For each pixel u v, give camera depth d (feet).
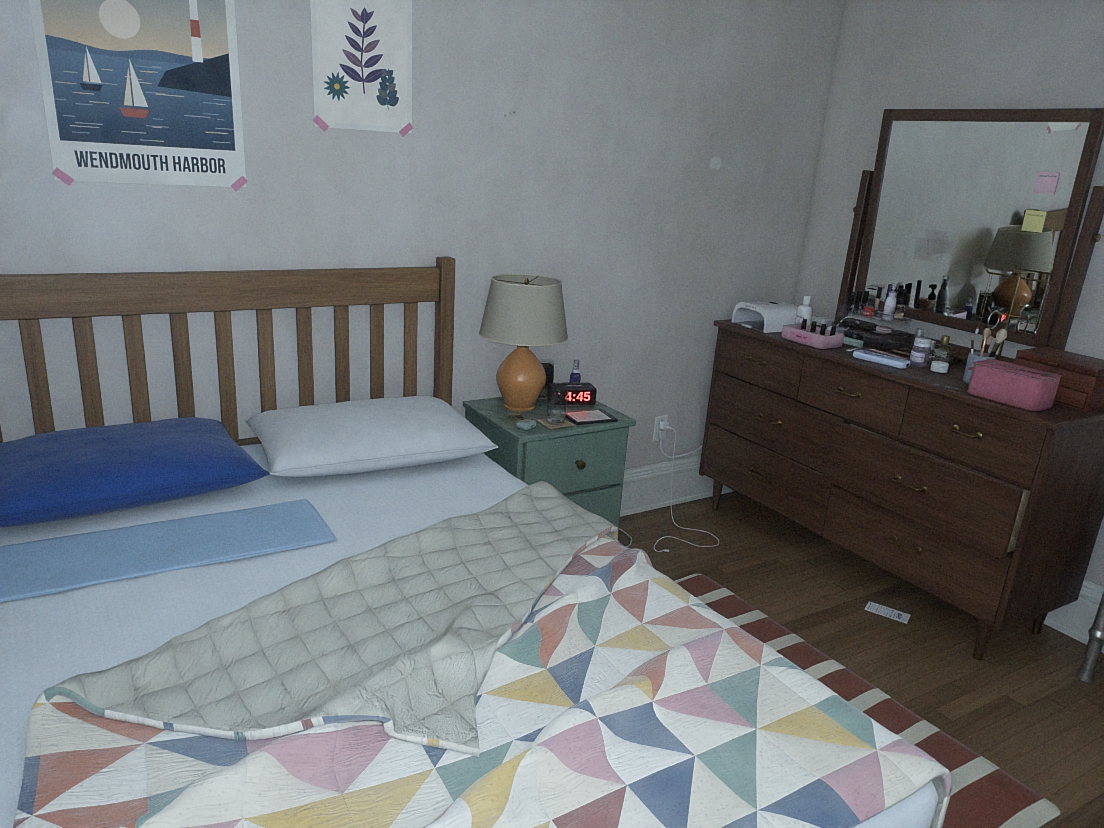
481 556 6.048
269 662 4.724
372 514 6.779
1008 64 9.325
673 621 5.464
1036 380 7.872
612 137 9.696
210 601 5.428
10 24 6.533
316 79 7.792
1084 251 8.595
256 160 7.735
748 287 11.634
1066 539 8.590
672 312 11.029
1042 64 9.036
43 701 4.271
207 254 7.760
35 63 6.681
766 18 10.349
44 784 3.828
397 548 5.944
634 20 9.379
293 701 4.421
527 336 8.708
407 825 3.735
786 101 10.941
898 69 10.423
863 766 4.268
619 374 10.874
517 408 9.286
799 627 9.198
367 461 7.322
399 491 7.283
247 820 3.707
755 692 4.813
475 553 6.084
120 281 7.227
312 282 8.100
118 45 6.921
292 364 8.506
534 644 4.949
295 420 7.552
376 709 4.101
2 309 6.848
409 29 8.100
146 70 7.073
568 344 10.283
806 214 11.792
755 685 4.876
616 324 10.588
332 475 7.495
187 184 7.492
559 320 8.892
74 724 4.205
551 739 4.048
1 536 6.077
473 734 4.229
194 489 6.641
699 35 9.902
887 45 10.512
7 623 5.099
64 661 4.777
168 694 4.394
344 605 5.320
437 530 6.225
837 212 11.407
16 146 6.776
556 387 9.463
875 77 10.699
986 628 8.691
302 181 8.006
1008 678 8.578
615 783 4.059
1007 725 7.865
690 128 10.252
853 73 10.960
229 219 7.767
